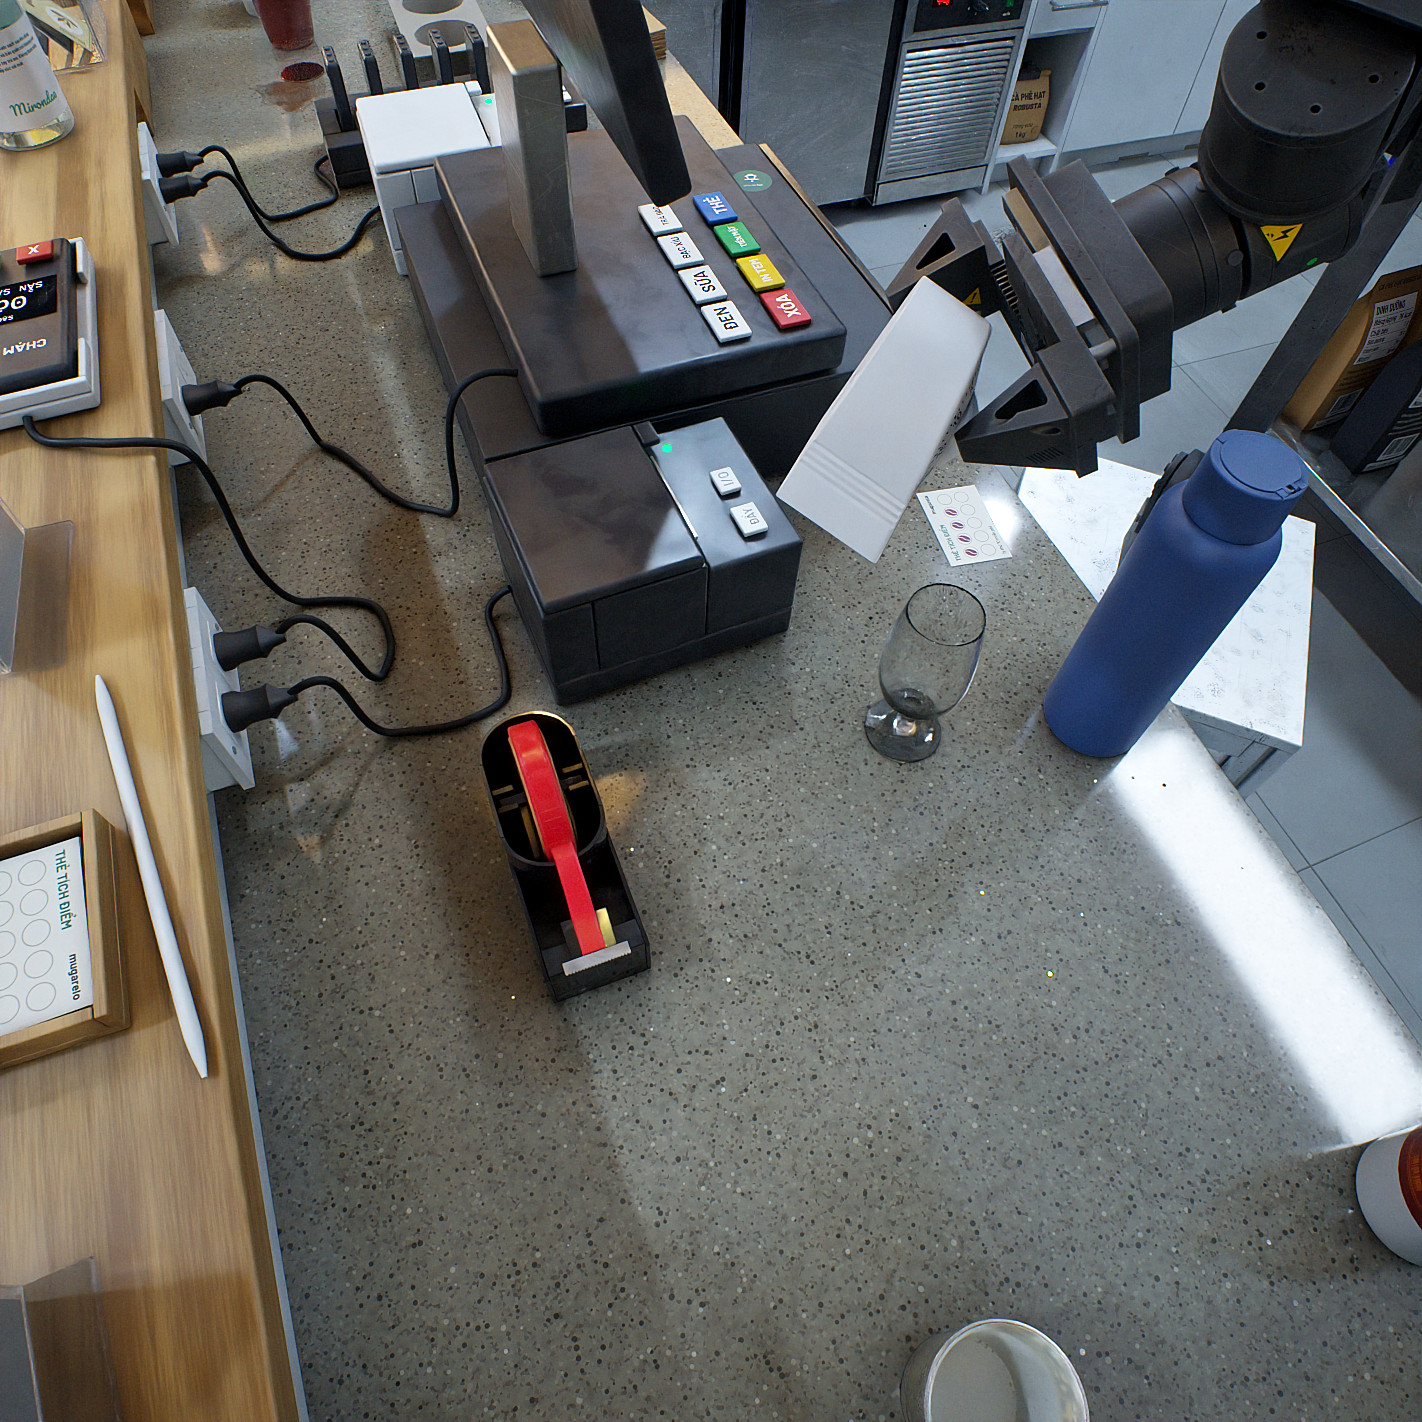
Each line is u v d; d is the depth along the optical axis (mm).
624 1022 597
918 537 819
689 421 760
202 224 1046
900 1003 607
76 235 736
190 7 1349
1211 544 527
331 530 807
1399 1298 521
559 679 683
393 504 824
